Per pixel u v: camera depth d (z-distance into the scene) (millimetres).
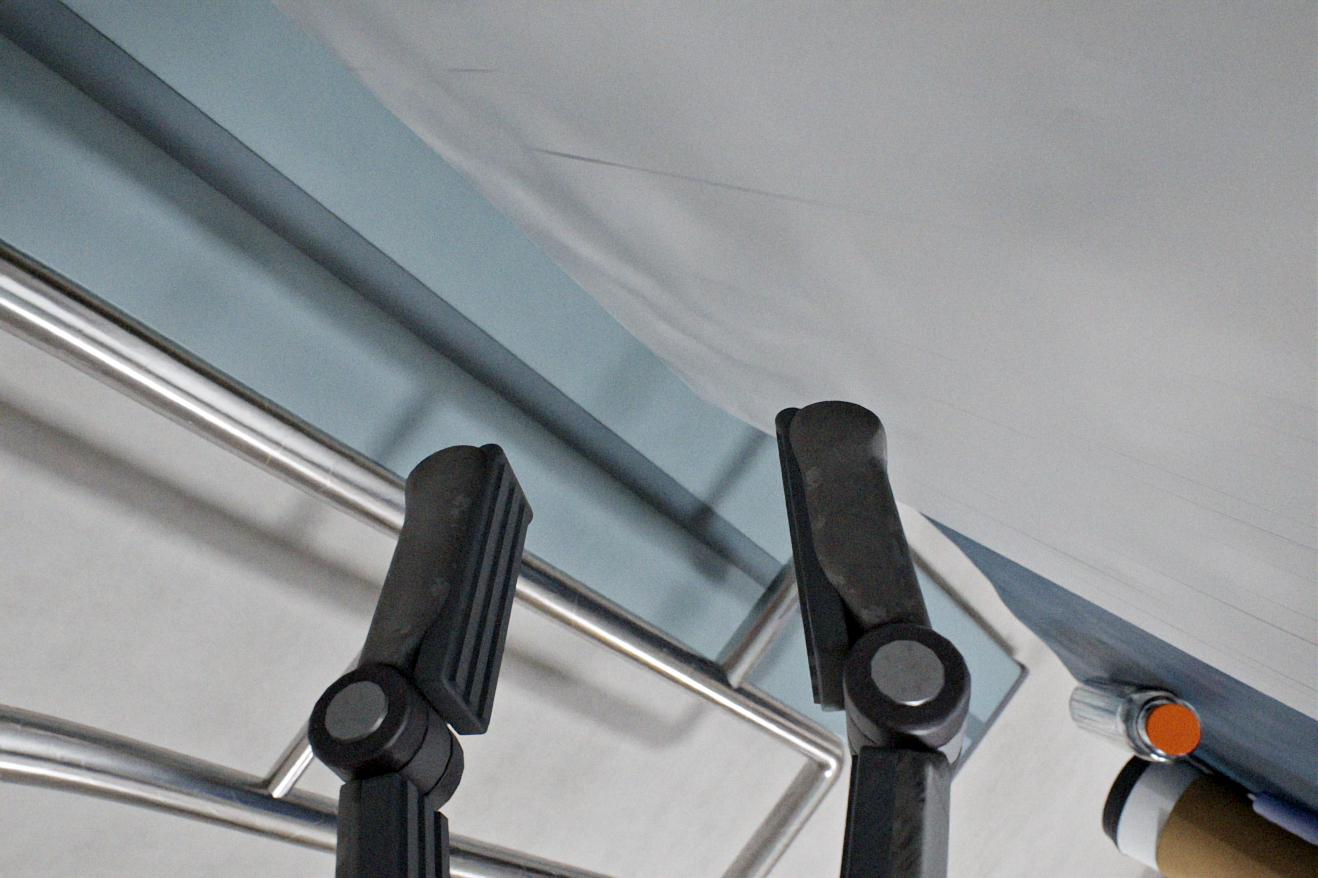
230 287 336
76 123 292
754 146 112
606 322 431
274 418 276
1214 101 58
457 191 369
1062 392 117
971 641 728
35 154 289
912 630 84
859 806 75
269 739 438
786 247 137
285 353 355
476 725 101
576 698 540
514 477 119
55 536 353
